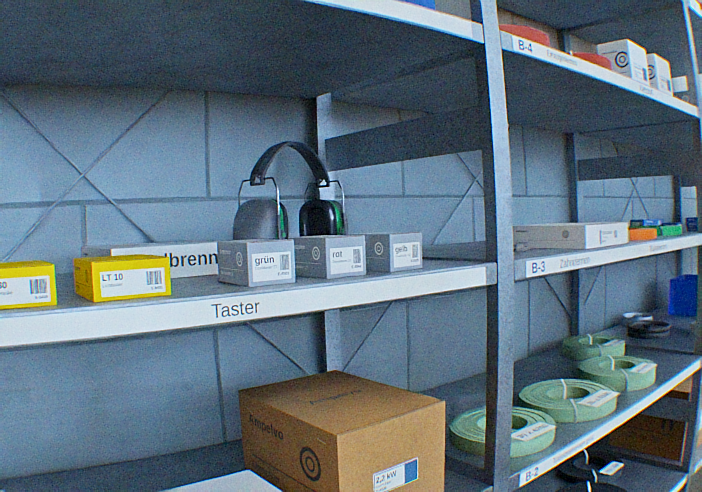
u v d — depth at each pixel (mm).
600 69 1041
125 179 1012
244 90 1099
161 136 1052
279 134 1203
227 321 588
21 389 888
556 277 1793
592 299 1938
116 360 998
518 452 954
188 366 1083
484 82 858
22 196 898
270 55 868
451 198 1500
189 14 657
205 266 810
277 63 918
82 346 961
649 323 1855
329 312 1225
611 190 2025
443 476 833
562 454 964
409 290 733
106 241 991
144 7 614
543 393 1215
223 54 843
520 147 1680
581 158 1894
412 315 1420
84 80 903
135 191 1024
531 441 957
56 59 763
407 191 1410
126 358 1010
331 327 1228
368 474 742
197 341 1095
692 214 2587
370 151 1097
